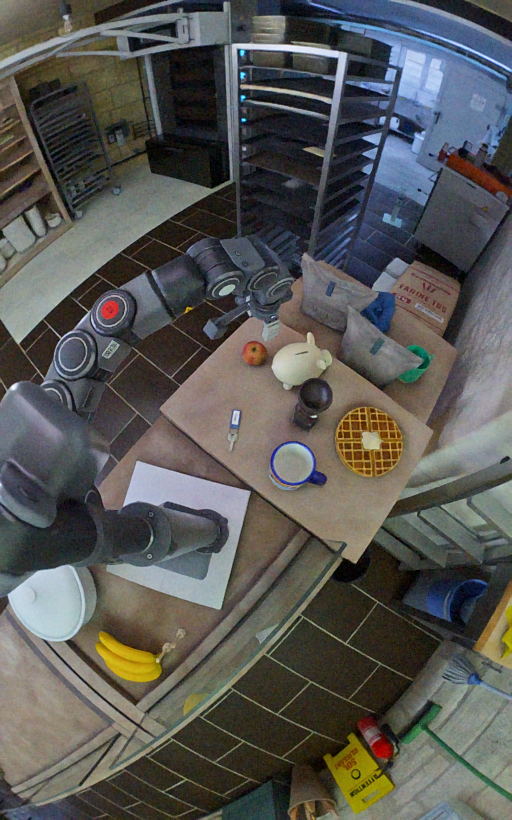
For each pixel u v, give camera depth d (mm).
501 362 700
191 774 967
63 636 536
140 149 2929
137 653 564
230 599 693
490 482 592
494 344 830
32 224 2238
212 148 2265
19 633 585
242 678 1288
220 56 1365
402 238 2491
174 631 657
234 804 780
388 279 1706
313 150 958
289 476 691
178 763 1007
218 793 890
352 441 715
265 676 1293
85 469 129
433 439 937
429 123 2649
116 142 2580
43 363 1969
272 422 742
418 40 901
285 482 598
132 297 269
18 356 1999
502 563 837
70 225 2556
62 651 583
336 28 440
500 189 1348
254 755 1059
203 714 1186
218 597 682
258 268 299
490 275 1350
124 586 695
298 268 2265
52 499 102
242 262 285
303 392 589
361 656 1321
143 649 632
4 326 2122
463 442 719
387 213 2653
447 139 2661
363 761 827
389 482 690
